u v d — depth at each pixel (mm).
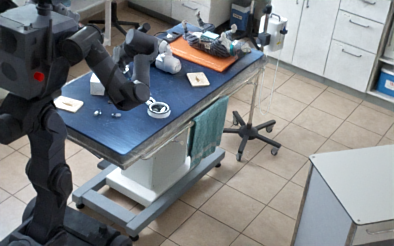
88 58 2259
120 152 2729
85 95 3083
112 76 2268
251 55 3598
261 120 4419
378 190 2491
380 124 4520
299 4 4667
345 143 4278
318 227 2645
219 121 3295
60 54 2335
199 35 3519
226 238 3414
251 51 3624
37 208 2850
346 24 4515
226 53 3455
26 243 2794
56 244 2860
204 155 3289
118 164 2726
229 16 5526
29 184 3632
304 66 4878
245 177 3869
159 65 3316
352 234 2370
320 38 4688
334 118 4530
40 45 2251
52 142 2581
